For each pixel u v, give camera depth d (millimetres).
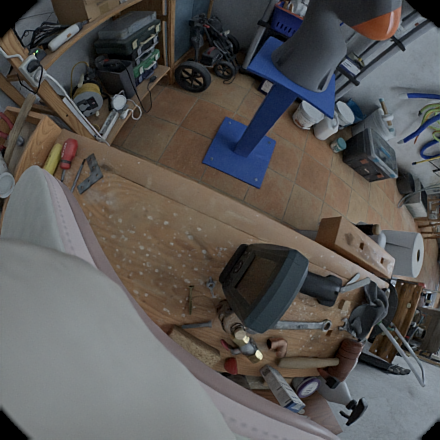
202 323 297
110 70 715
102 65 588
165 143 1143
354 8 107
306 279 319
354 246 384
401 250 582
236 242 323
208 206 317
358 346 310
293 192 1314
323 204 1370
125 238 285
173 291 297
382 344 760
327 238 402
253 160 1248
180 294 300
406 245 559
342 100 1383
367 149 1155
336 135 1468
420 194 1460
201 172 1184
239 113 1263
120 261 281
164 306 293
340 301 370
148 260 292
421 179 1471
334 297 341
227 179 1217
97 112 780
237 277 260
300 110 1197
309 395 331
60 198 51
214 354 278
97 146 278
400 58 487
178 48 1007
